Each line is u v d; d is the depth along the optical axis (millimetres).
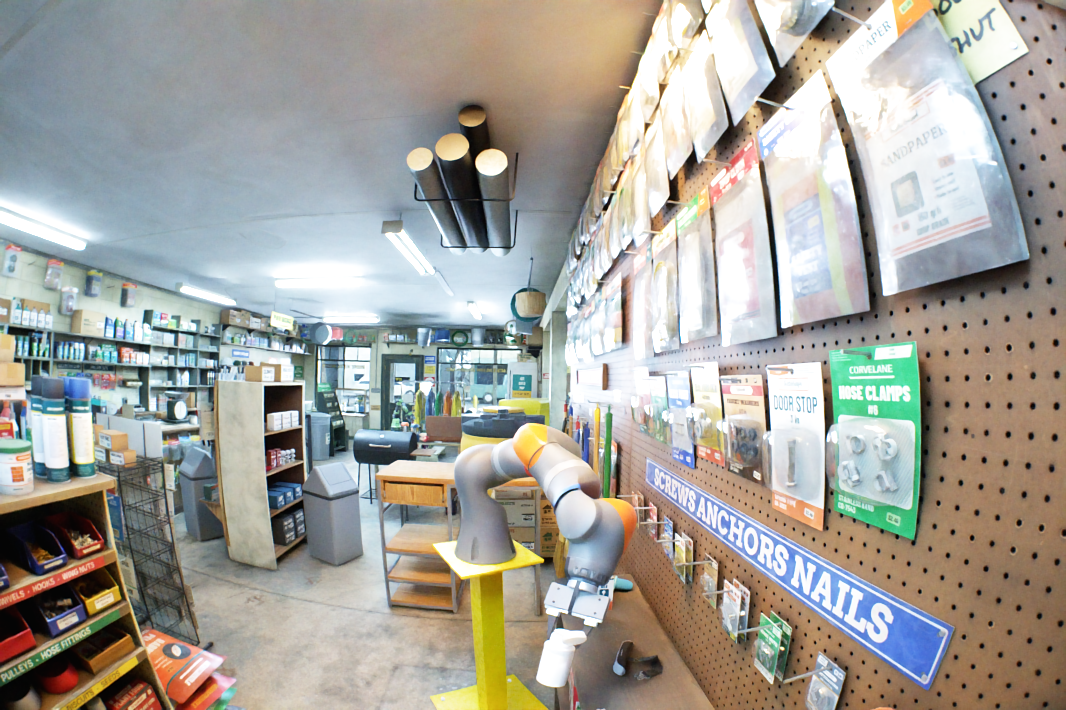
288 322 5492
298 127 1608
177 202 2114
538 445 1099
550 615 728
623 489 1557
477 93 1525
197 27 809
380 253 3793
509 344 8055
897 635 278
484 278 4902
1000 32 146
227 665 1301
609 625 1018
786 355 589
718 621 699
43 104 685
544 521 3252
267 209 2512
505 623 2288
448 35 1164
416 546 2461
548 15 1089
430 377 9975
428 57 1273
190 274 4026
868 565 360
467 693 1549
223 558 2462
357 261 4033
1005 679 124
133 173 1583
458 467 1453
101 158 1307
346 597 2366
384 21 1051
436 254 3892
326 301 6263
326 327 7224
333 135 1732
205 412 2591
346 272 4464
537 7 1051
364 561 3004
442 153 1618
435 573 2493
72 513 580
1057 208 152
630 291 1548
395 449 4263
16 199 1195
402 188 2420
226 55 1004
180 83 1052
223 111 1335
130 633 590
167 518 1389
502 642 1443
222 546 2663
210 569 2225
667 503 1076
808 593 455
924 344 323
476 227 2462
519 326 4850
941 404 296
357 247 3569
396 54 1232
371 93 1451
